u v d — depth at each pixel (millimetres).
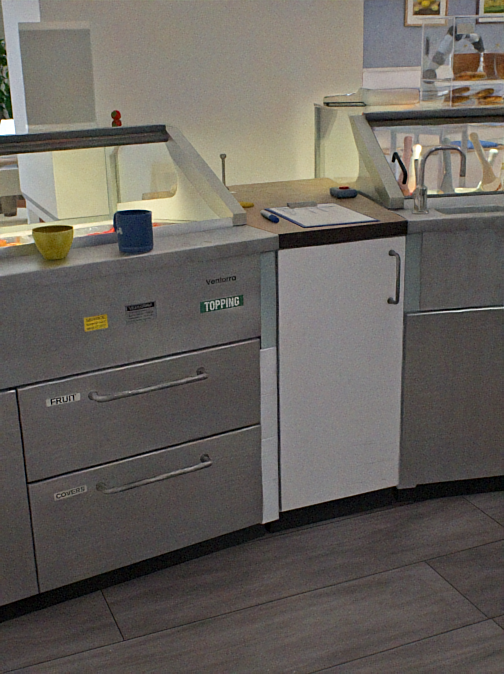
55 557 2310
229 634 2293
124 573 2517
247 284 2411
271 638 2274
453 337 2699
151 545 2453
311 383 2592
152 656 2217
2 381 2131
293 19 3594
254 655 2212
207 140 3592
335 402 2643
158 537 2458
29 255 2232
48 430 2208
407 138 3047
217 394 2436
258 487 2592
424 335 2680
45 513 2263
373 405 2699
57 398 2198
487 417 2804
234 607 2401
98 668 2179
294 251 2452
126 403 2300
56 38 2731
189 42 3454
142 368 2297
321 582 2503
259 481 2588
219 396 2441
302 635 2282
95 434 2277
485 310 2691
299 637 2275
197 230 2464
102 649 2247
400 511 2868
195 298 2341
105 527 2364
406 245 2605
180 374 2360
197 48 3473
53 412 2203
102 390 2255
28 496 2235
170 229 2426
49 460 2231
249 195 3023
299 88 3686
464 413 2785
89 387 2235
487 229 2629
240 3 3491
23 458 2209
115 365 2273
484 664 2161
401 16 8075
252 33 3543
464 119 3101
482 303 2699
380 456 2763
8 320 2100
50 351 2174
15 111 3967
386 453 2769
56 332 2169
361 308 2586
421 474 2825
